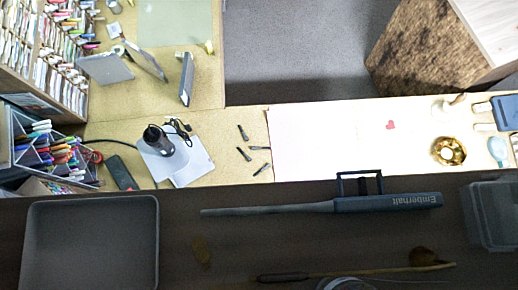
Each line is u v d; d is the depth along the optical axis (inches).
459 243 15.92
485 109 49.74
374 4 90.29
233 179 48.56
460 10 50.69
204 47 54.03
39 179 36.71
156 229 15.41
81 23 50.62
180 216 16.39
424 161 48.90
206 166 48.89
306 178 48.29
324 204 15.63
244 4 90.75
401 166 48.76
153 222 16.18
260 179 48.52
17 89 39.12
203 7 55.89
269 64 86.12
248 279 15.62
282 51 87.02
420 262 15.06
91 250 15.88
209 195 16.64
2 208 16.59
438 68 59.98
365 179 16.00
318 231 16.14
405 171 48.56
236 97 83.92
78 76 49.25
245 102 83.55
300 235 16.10
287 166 48.76
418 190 16.58
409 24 62.95
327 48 87.10
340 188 15.86
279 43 87.62
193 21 55.23
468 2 51.02
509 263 15.68
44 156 37.28
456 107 50.96
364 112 50.92
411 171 48.55
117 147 49.97
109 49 54.14
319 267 15.72
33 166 36.27
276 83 84.76
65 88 45.85
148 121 50.95
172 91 52.15
